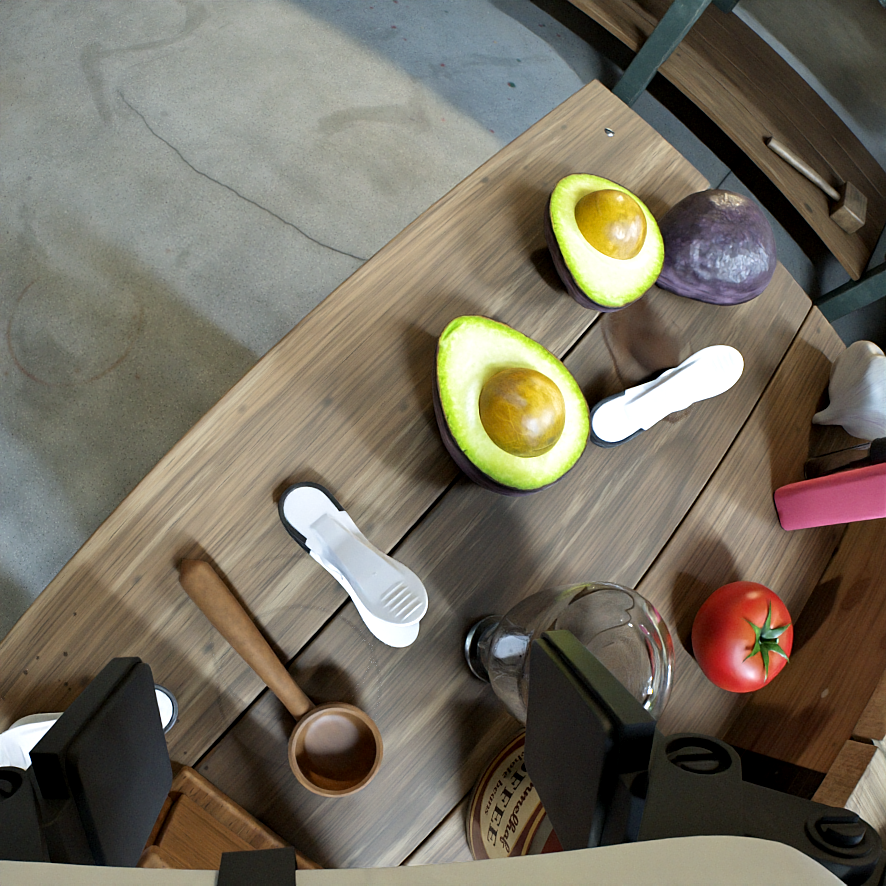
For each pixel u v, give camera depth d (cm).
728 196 24.1
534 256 28.3
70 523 103.3
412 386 27.8
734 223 23.9
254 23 106.4
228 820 25.8
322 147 106.8
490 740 27.8
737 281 25.3
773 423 29.1
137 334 104.3
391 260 27.8
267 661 25.4
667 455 28.5
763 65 93.9
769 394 29.1
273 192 106.1
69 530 103.3
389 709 27.5
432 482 27.7
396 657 27.6
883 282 88.1
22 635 26.6
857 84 85.8
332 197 106.7
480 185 28.2
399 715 27.5
